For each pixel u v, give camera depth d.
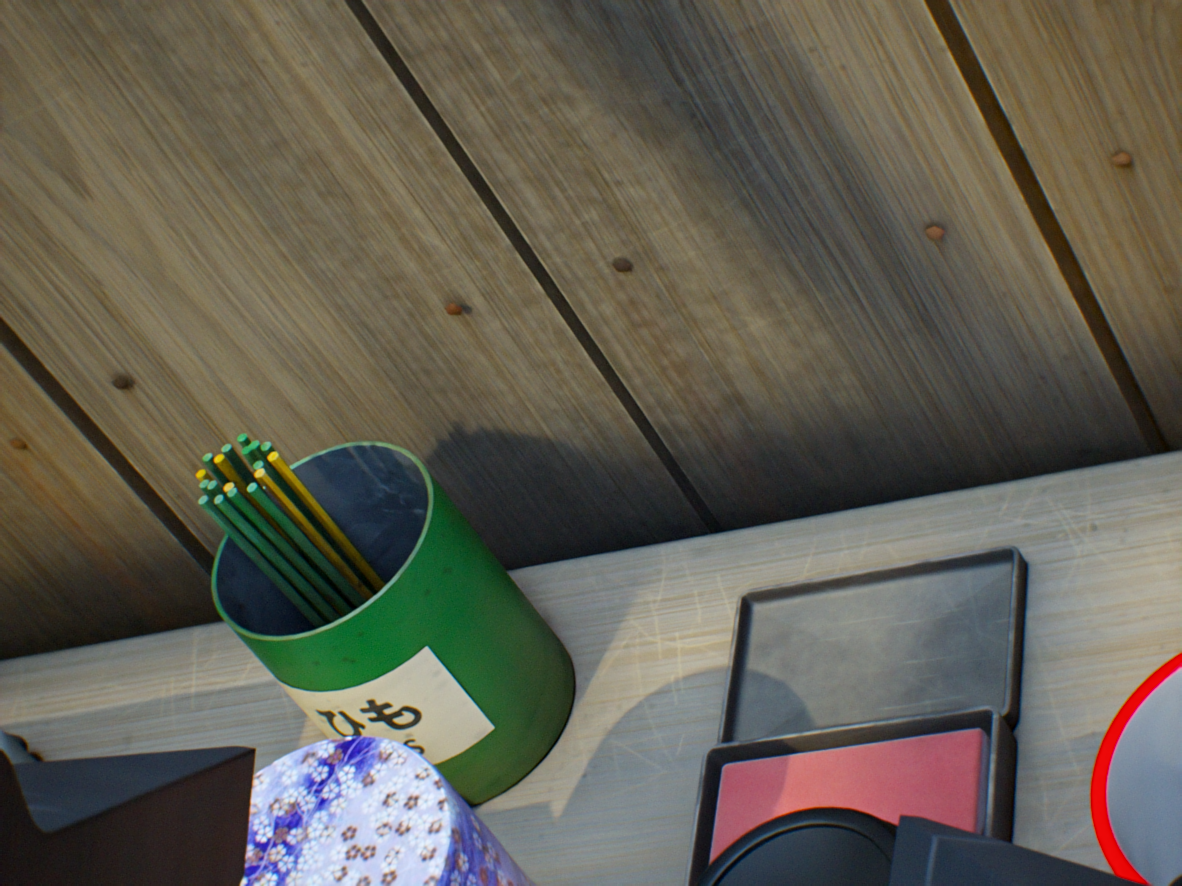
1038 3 0.702
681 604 0.851
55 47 0.762
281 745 0.886
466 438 0.866
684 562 0.861
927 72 0.725
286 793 0.696
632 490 0.875
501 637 0.811
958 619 0.796
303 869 0.677
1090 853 0.731
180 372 0.860
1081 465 0.834
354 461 0.826
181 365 0.857
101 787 0.182
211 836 0.202
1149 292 0.774
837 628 0.813
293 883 0.675
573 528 0.893
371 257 0.809
